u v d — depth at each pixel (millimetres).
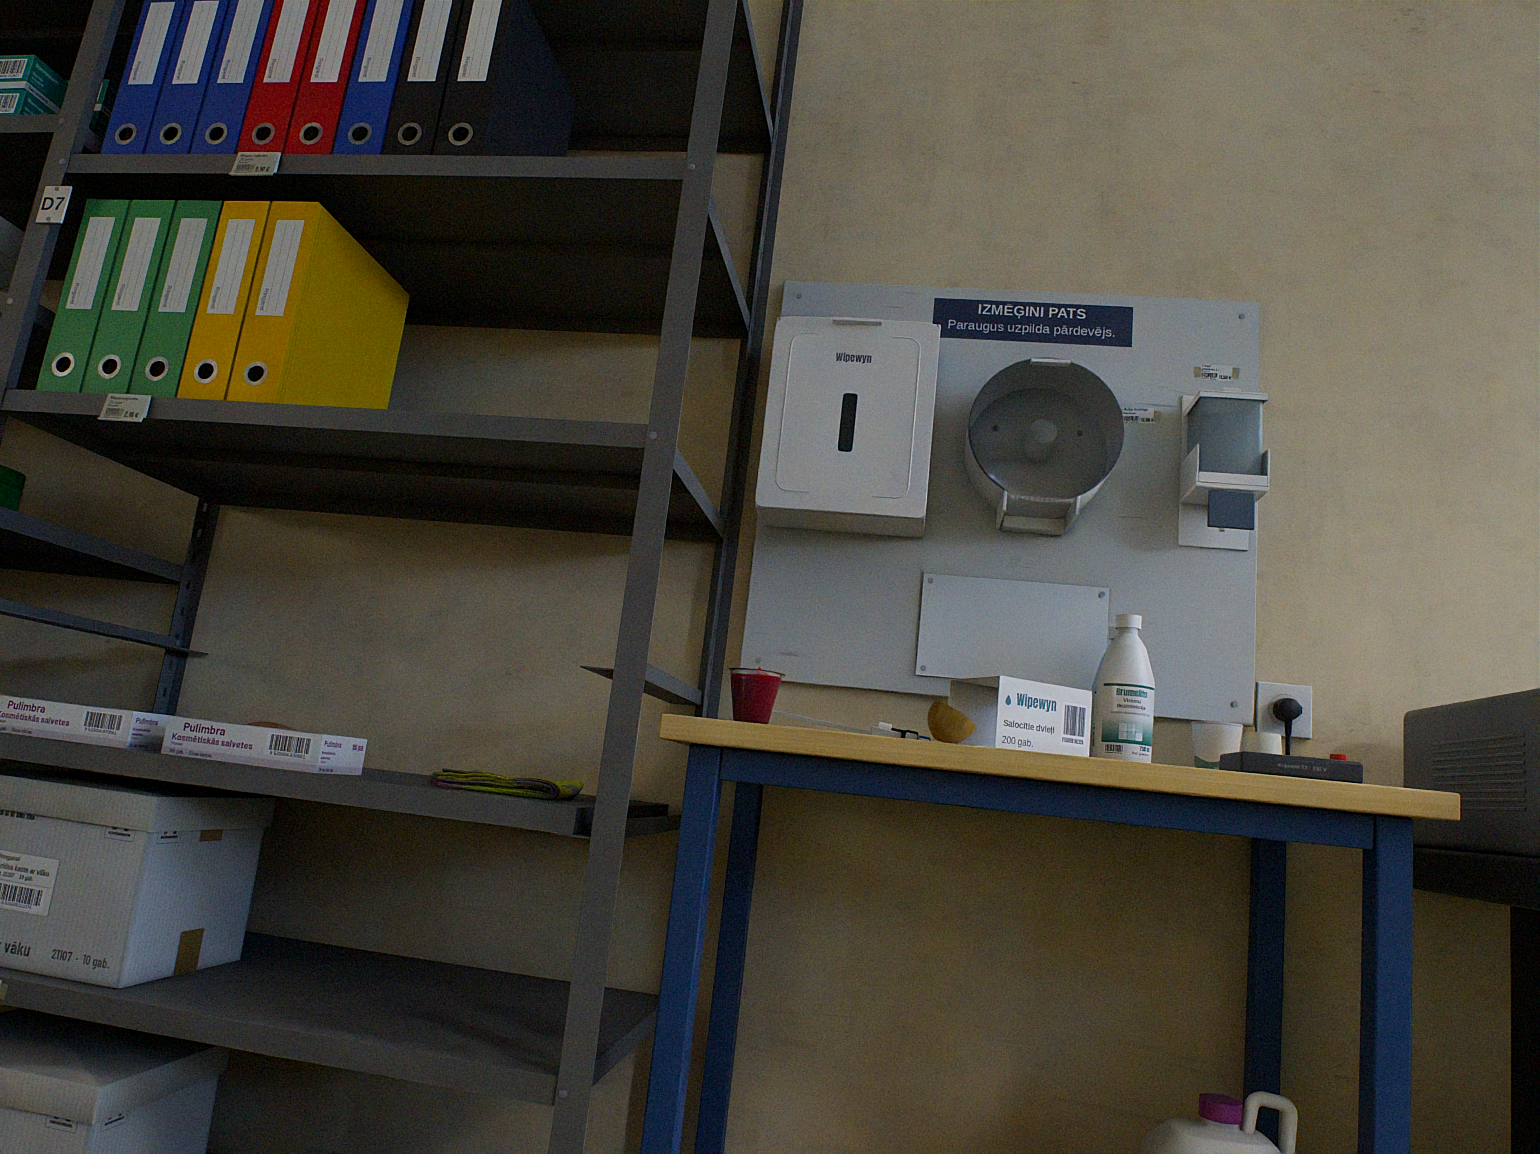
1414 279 1699
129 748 1332
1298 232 1742
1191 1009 1516
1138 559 1644
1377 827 1116
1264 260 1740
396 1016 1304
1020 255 1798
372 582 1828
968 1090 1533
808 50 1940
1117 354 1718
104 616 1885
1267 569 1634
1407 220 1722
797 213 1871
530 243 1626
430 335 1917
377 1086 1645
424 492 1756
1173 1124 1296
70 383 1438
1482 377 1652
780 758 1220
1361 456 1651
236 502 1889
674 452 1269
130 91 1535
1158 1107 1495
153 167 1470
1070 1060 1523
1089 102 1842
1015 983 1556
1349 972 1498
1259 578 1632
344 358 1547
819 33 1944
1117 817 1157
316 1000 1333
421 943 1684
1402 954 1086
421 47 1479
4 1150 1236
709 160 1348
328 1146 1635
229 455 1618
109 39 1564
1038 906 1574
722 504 1770
